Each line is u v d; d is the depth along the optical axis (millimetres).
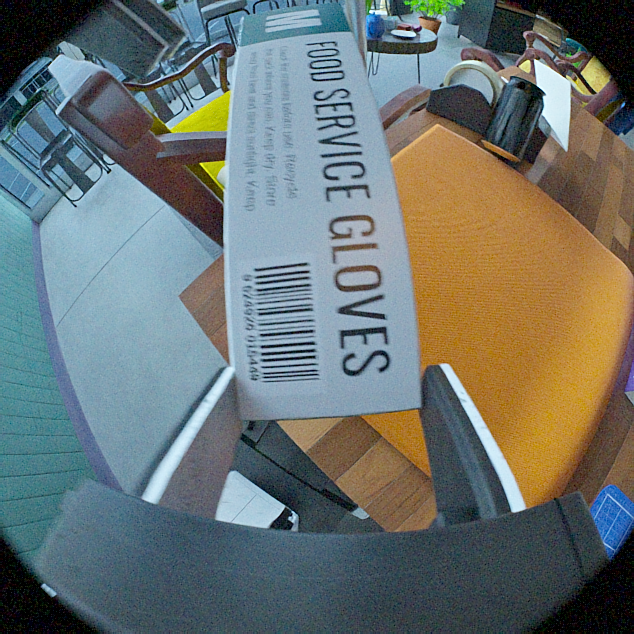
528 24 1255
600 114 474
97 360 1146
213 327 279
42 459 655
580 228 257
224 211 401
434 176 304
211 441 72
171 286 1207
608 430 183
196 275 1204
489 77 242
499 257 261
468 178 298
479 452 51
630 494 146
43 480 592
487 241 269
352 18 201
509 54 1787
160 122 262
